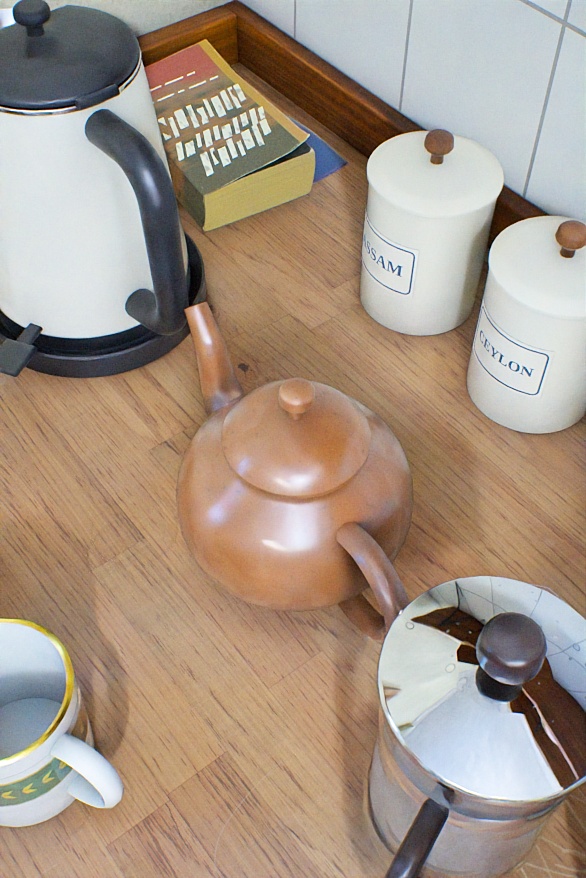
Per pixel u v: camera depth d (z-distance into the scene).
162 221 0.625
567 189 0.782
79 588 0.652
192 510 0.584
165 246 0.639
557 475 0.713
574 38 0.707
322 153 0.942
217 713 0.600
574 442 0.731
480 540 0.678
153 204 0.615
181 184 0.878
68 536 0.677
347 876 0.543
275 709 0.602
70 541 0.674
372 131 0.918
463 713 0.412
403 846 0.425
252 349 0.786
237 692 0.609
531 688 0.416
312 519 0.560
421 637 0.437
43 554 0.668
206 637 0.631
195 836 0.556
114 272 0.713
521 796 0.399
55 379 0.765
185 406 0.749
